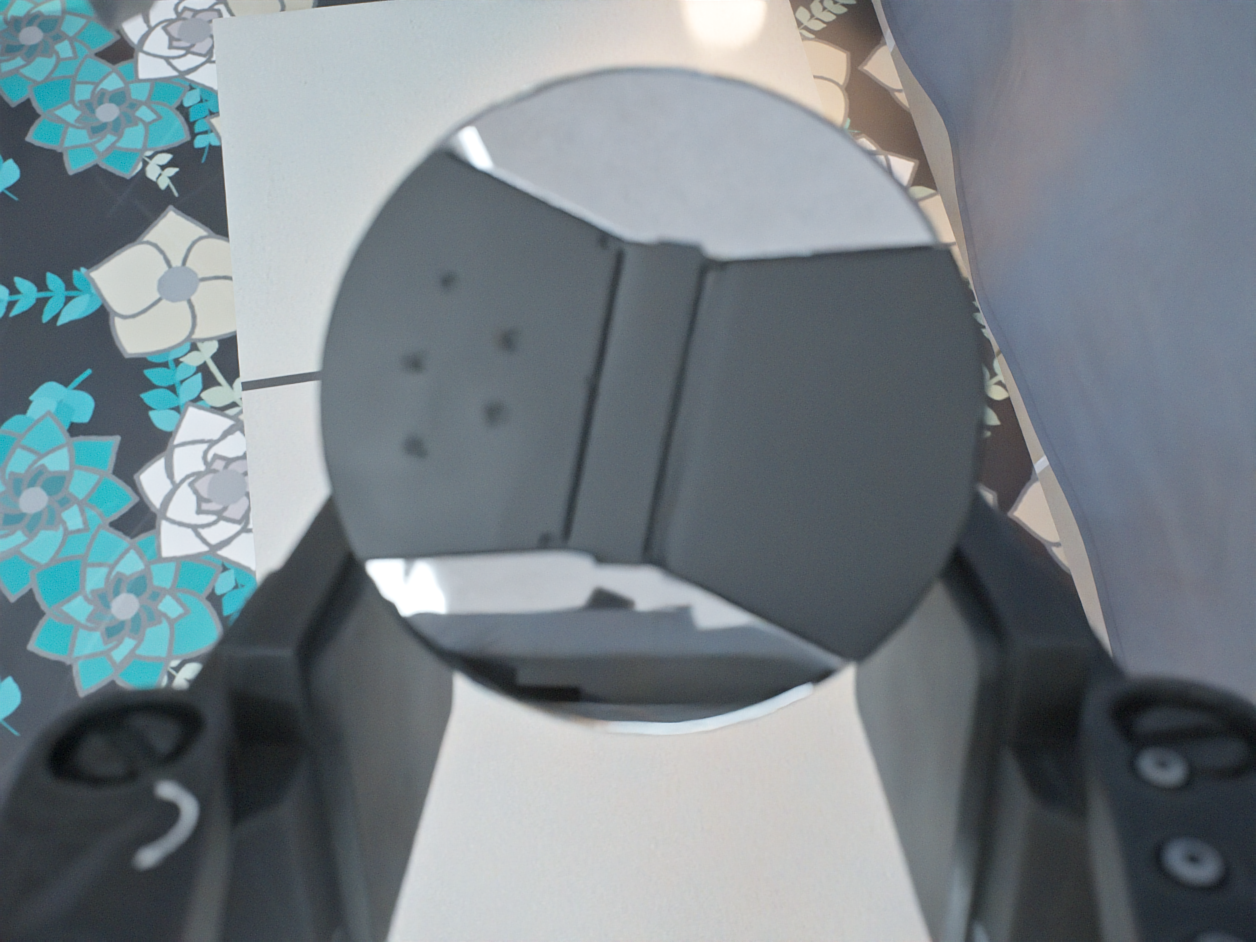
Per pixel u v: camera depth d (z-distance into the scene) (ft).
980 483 1.633
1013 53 1.593
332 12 1.863
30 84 1.781
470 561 0.269
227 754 0.217
